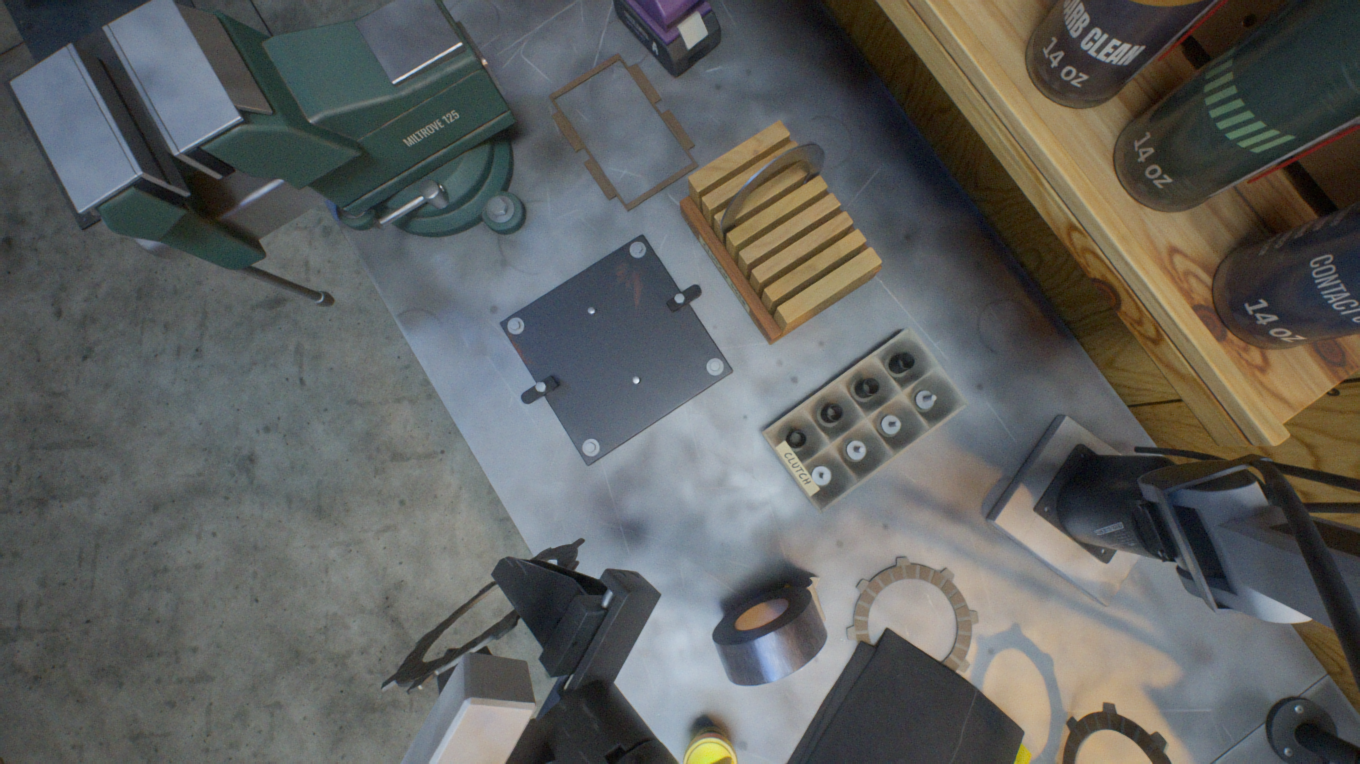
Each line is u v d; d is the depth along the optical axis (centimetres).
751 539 48.8
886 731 44.4
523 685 16.5
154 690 132.1
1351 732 46.7
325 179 42.7
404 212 47.8
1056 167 27.2
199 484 138.5
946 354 51.0
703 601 48.2
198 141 33.4
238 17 155.4
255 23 155.2
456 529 136.9
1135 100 28.8
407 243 52.5
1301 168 28.3
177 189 35.2
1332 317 23.0
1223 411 26.8
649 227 52.6
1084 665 47.4
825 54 55.0
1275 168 23.8
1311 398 26.8
